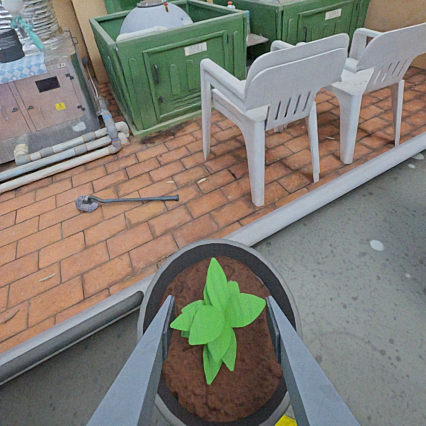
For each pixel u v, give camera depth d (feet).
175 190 5.357
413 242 1.305
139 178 5.747
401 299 1.116
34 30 7.234
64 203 5.397
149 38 6.167
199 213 4.825
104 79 10.302
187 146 6.480
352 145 5.277
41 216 5.182
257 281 0.689
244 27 7.126
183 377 0.570
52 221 5.051
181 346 0.600
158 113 7.034
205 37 6.700
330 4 7.800
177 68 6.772
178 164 5.981
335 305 1.125
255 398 0.546
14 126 6.429
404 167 1.702
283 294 0.643
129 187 5.559
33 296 3.945
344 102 5.124
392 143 5.759
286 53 3.463
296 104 4.259
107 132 6.837
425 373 0.928
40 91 6.376
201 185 5.381
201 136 6.758
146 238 4.523
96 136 6.744
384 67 4.598
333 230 1.404
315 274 1.235
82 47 10.373
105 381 1.006
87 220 4.979
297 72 3.691
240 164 5.754
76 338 0.867
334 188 1.349
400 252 1.273
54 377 1.033
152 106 6.930
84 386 1.001
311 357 0.429
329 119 6.739
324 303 1.135
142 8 7.805
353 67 4.434
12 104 6.239
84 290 3.928
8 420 0.949
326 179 5.142
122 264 4.193
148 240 4.491
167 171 5.833
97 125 7.341
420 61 8.377
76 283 4.026
